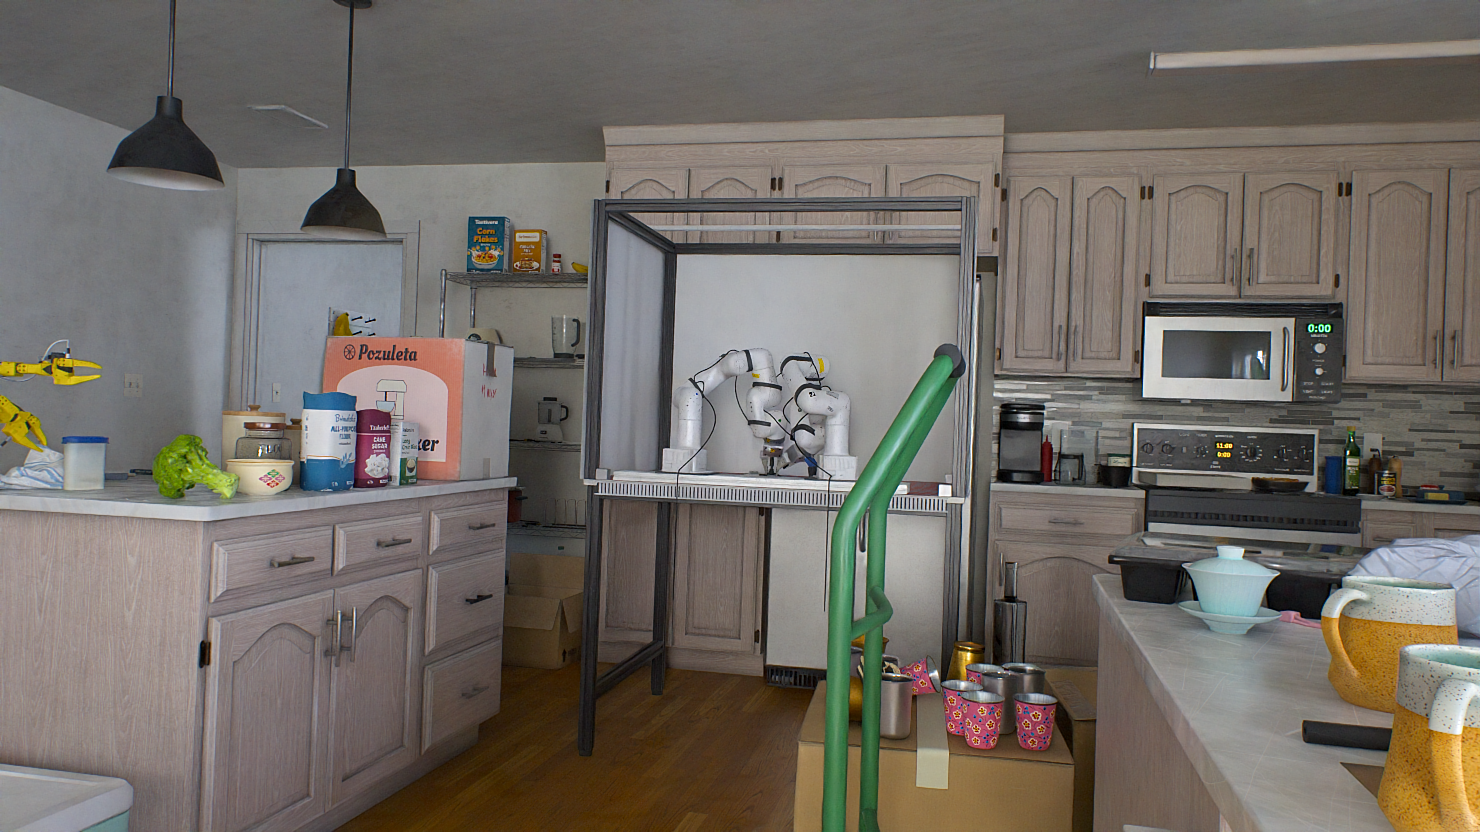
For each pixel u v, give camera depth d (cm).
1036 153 485.4
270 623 249.9
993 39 369.4
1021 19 350.8
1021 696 215.1
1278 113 442.3
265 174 611.6
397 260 779.2
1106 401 506.3
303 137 538.9
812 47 383.2
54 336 501.1
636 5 350.4
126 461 544.3
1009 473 468.3
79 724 236.9
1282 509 425.9
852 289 439.4
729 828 304.5
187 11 372.3
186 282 579.8
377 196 595.4
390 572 302.6
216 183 285.6
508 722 401.1
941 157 465.9
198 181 287.7
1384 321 450.4
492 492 362.0
